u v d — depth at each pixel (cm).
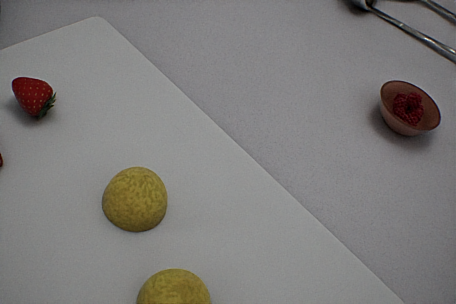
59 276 43.7
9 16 63.6
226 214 51.7
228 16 73.8
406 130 64.9
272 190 54.9
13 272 42.8
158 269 46.4
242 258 49.1
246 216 52.1
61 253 45.0
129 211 46.9
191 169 54.1
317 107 66.5
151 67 61.8
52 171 49.9
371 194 59.7
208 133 57.6
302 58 71.9
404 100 66.7
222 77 65.7
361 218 57.2
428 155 66.2
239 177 54.9
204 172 54.2
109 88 58.2
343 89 70.0
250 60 69.0
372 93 71.0
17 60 57.5
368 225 56.8
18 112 53.2
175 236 48.9
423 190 62.1
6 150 50.0
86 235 46.7
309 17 78.6
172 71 64.2
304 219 53.6
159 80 60.8
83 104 55.9
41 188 48.5
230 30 71.9
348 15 81.7
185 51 67.1
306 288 48.7
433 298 52.8
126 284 44.8
